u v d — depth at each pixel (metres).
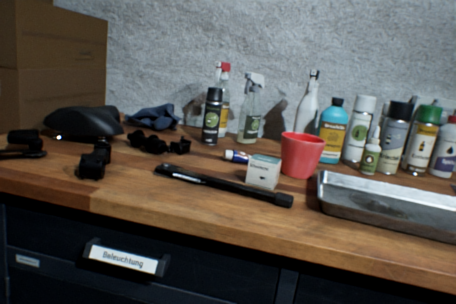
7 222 0.634
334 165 0.945
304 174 0.775
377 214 0.563
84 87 1.040
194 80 1.244
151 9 1.163
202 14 1.126
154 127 1.043
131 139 0.829
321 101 1.186
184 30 1.173
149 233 0.578
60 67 0.914
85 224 0.600
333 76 1.140
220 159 0.850
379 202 0.690
